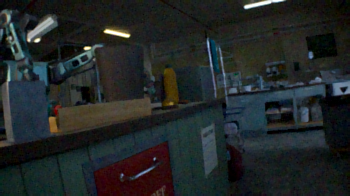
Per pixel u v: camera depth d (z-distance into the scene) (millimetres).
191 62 8651
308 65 6399
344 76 5296
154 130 815
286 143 3099
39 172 416
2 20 857
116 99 918
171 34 8385
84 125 573
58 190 447
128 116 716
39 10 4410
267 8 6260
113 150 625
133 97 938
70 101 9414
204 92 1424
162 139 847
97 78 5727
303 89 3543
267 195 1675
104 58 902
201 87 1412
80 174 511
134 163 692
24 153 371
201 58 8427
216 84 8154
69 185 476
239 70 7680
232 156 2154
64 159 480
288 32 6697
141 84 986
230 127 2694
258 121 4003
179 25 7366
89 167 536
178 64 8952
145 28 7234
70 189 476
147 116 746
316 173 1807
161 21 6739
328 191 1403
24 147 373
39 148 403
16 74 1091
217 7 5995
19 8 4027
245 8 6201
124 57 917
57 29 5867
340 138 1919
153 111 990
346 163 1773
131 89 933
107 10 5277
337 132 1934
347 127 1876
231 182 2130
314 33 6218
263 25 7142
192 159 1055
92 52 1348
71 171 490
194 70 1436
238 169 2098
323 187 1497
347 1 5382
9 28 892
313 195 1433
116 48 901
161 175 811
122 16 5858
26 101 409
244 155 2965
